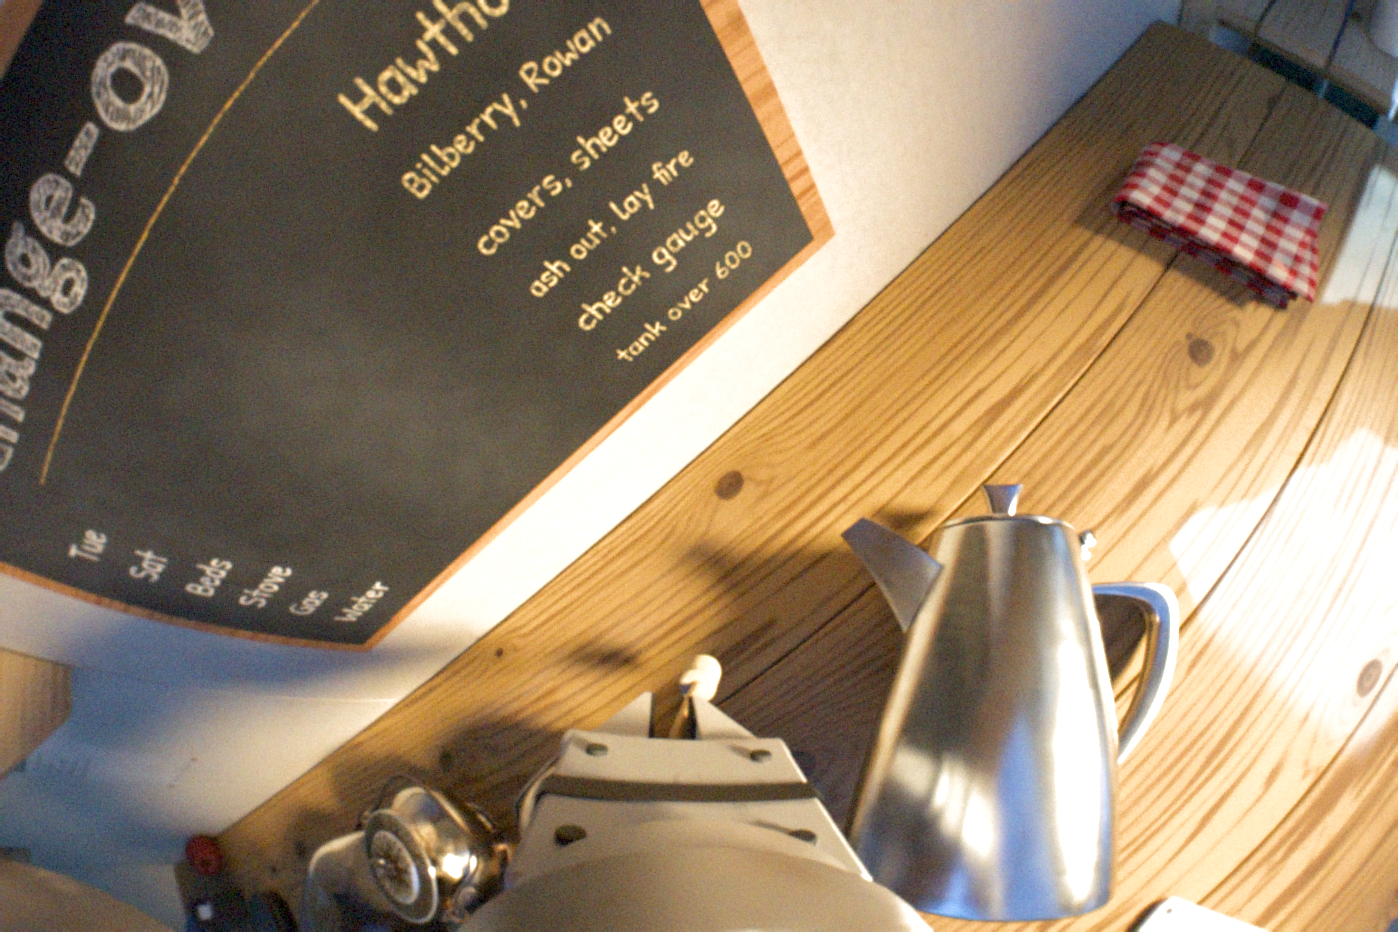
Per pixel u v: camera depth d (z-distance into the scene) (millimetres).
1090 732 146
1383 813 89
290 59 105
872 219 336
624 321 248
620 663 320
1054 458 294
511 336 212
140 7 67
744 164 234
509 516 283
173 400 123
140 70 75
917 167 332
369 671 302
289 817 304
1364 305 241
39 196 63
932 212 378
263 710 246
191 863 223
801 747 258
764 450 366
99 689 127
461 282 183
